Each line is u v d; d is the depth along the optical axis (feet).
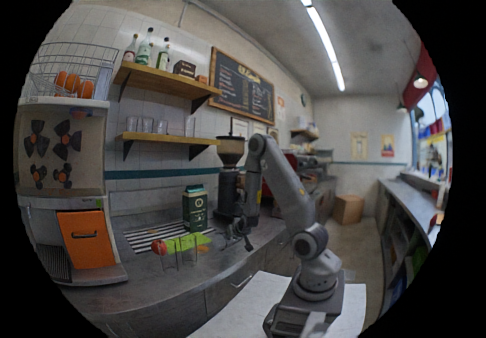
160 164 3.215
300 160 4.514
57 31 0.913
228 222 3.432
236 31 4.999
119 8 1.964
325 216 7.968
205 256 2.065
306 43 5.594
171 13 3.040
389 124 8.061
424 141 14.662
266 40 5.845
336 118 11.020
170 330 1.102
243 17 4.510
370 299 2.126
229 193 3.589
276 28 4.967
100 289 0.869
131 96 2.667
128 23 2.272
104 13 1.735
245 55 5.386
